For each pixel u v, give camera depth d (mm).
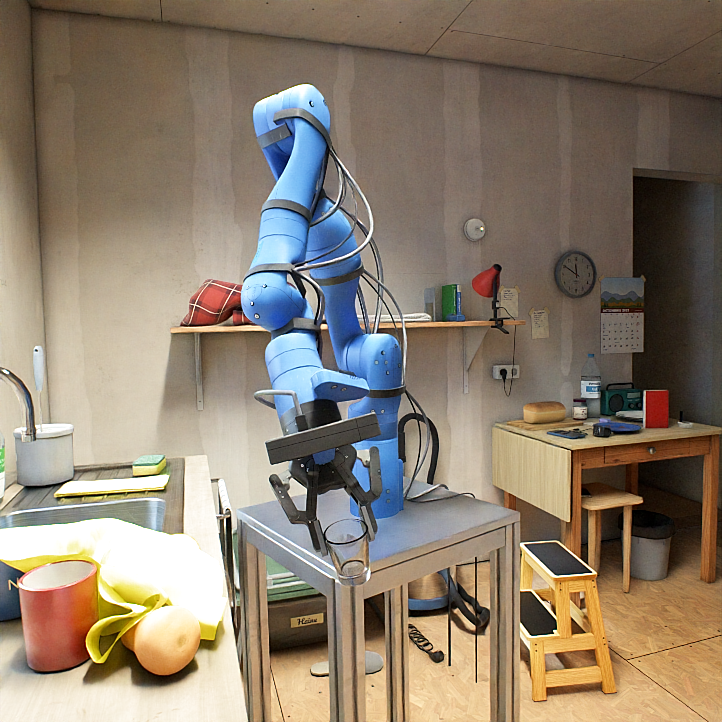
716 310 3593
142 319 2363
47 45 2201
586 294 2970
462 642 2176
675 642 2126
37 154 2213
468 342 2784
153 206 2352
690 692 1831
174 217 2379
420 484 1208
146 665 569
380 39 2511
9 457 1747
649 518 2818
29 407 980
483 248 2820
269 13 2278
